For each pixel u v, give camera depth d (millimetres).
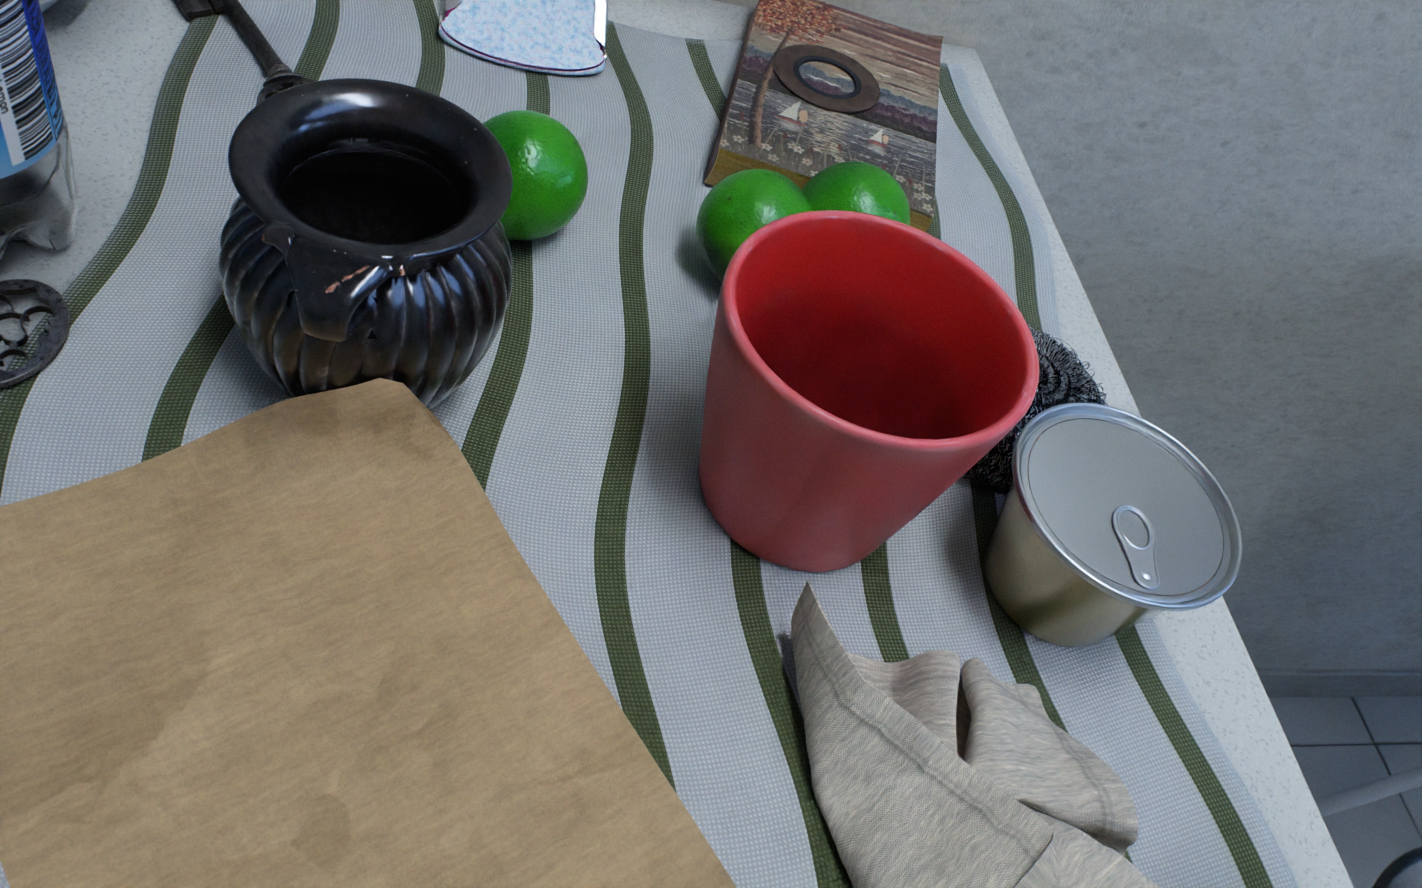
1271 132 785
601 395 436
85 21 493
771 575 404
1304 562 1321
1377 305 955
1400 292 945
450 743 333
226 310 413
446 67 540
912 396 424
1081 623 396
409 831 315
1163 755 400
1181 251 870
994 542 419
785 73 572
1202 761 403
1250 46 725
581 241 488
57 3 496
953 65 673
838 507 360
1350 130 794
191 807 304
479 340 372
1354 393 1055
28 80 354
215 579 346
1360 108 779
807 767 361
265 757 317
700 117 571
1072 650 419
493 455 405
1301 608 1423
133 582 338
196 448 365
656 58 592
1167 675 423
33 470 353
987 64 710
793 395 328
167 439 373
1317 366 1013
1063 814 351
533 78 554
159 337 398
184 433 376
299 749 321
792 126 545
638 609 381
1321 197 843
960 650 406
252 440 367
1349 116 783
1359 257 903
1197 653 436
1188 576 380
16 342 374
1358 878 1482
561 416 424
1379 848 1521
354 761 323
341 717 330
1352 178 831
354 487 375
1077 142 770
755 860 337
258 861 300
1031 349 372
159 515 353
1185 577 379
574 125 539
